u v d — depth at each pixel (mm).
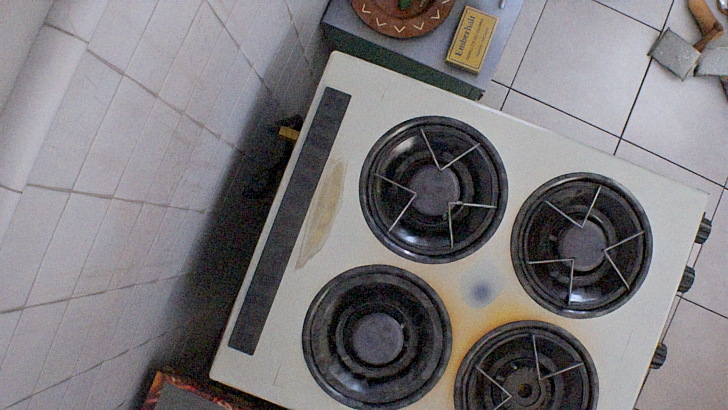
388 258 1109
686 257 1110
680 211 1112
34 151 494
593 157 1115
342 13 1432
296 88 1515
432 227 1137
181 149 919
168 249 1064
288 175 1114
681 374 1950
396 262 1109
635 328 1105
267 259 1102
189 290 1331
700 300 1958
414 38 1430
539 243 1132
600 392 1101
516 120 1117
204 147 1023
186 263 1216
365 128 1117
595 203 1129
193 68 829
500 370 1124
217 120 1027
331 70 1120
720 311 1957
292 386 1102
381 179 1124
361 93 1119
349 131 1116
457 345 1104
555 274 1132
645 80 1981
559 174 1114
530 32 1986
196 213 1139
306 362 1101
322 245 1110
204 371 1430
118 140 702
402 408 1100
